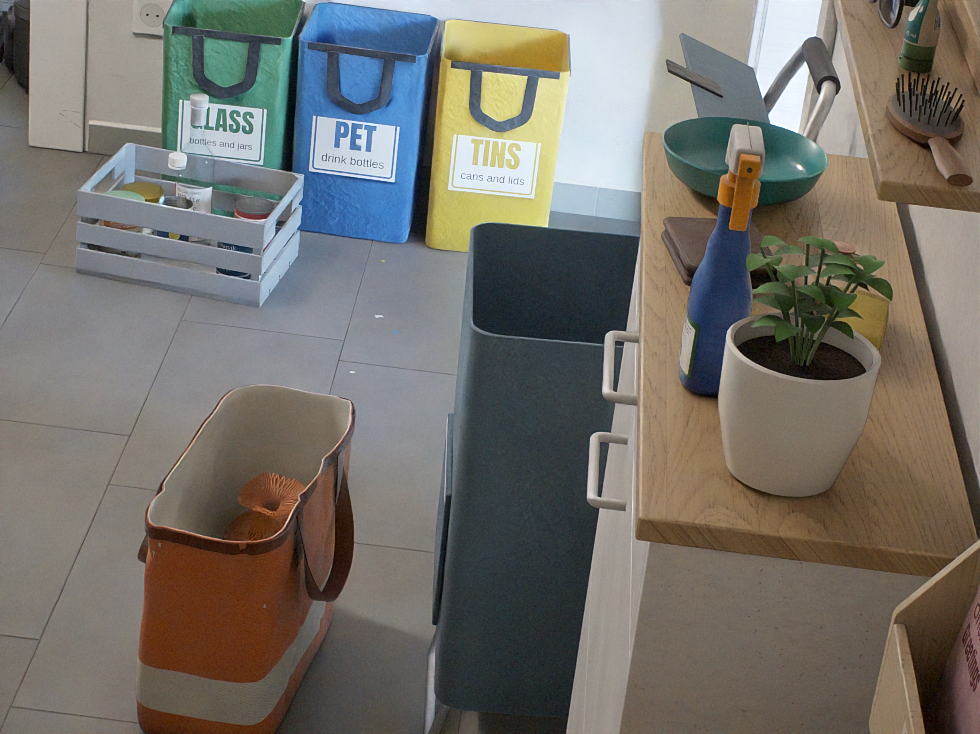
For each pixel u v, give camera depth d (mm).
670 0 4485
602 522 2500
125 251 4198
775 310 2035
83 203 4125
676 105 4585
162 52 4608
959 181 1705
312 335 4071
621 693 1806
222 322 4080
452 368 4014
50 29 4586
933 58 1943
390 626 3267
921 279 2191
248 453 3228
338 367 3971
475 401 2711
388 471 3664
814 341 1765
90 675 3083
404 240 4469
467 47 4517
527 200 4407
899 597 1708
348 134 4363
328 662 3170
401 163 4383
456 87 4298
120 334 3994
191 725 2947
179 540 2812
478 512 2779
